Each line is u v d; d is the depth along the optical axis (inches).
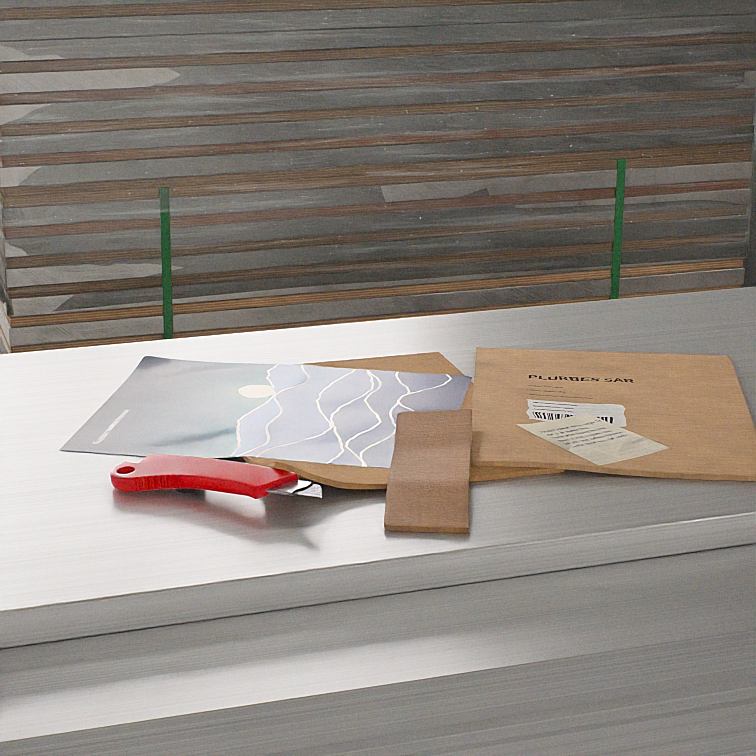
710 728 45.83
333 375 57.93
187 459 49.39
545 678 43.76
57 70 113.70
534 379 57.70
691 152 129.70
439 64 121.23
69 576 43.80
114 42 114.06
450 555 45.38
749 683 45.61
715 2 126.25
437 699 42.97
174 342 61.70
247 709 39.89
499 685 43.40
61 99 114.25
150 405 55.44
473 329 63.41
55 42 112.93
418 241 124.83
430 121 122.43
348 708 42.28
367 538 46.10
